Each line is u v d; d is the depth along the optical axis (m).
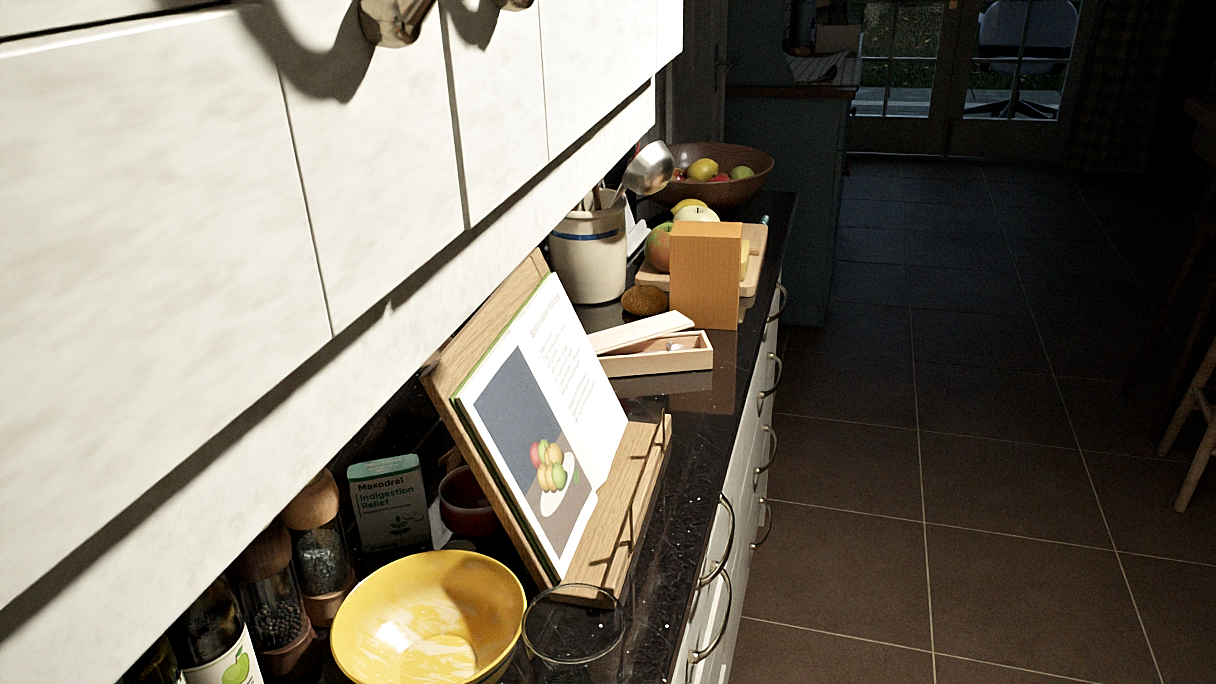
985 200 4.513
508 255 0.412
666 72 2.032
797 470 2.472
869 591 2.037
